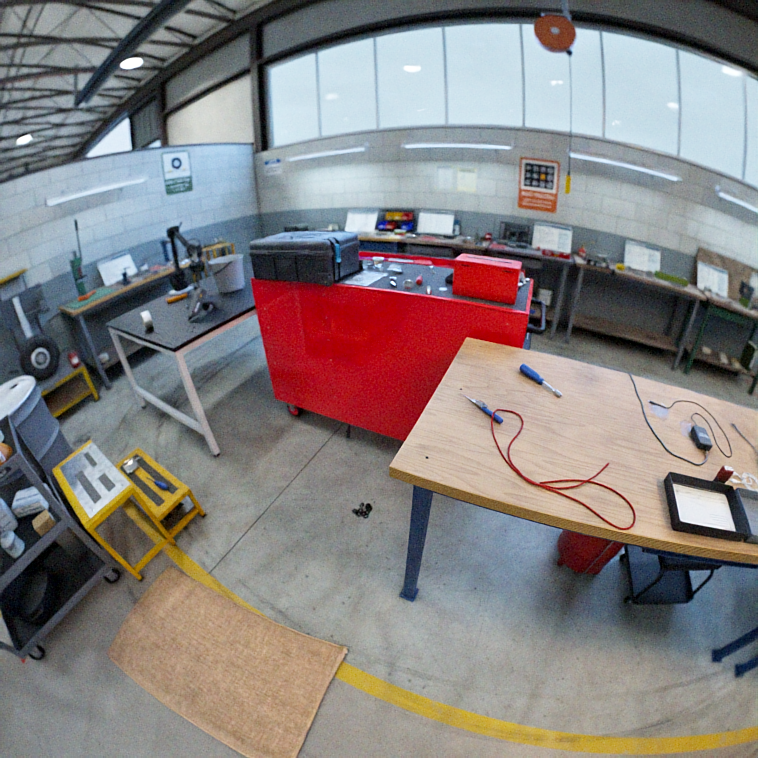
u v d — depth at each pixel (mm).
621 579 1131
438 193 3564
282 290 1723
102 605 1034
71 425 2216
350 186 3999
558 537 1409
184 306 2120
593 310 3366
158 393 2636
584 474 681
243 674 907
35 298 2116
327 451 2040
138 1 1673
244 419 2321
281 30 3081
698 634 740
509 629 1059
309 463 1954
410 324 1473
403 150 3447
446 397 975
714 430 730
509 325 1256
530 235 3324
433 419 892
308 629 1114
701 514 501
